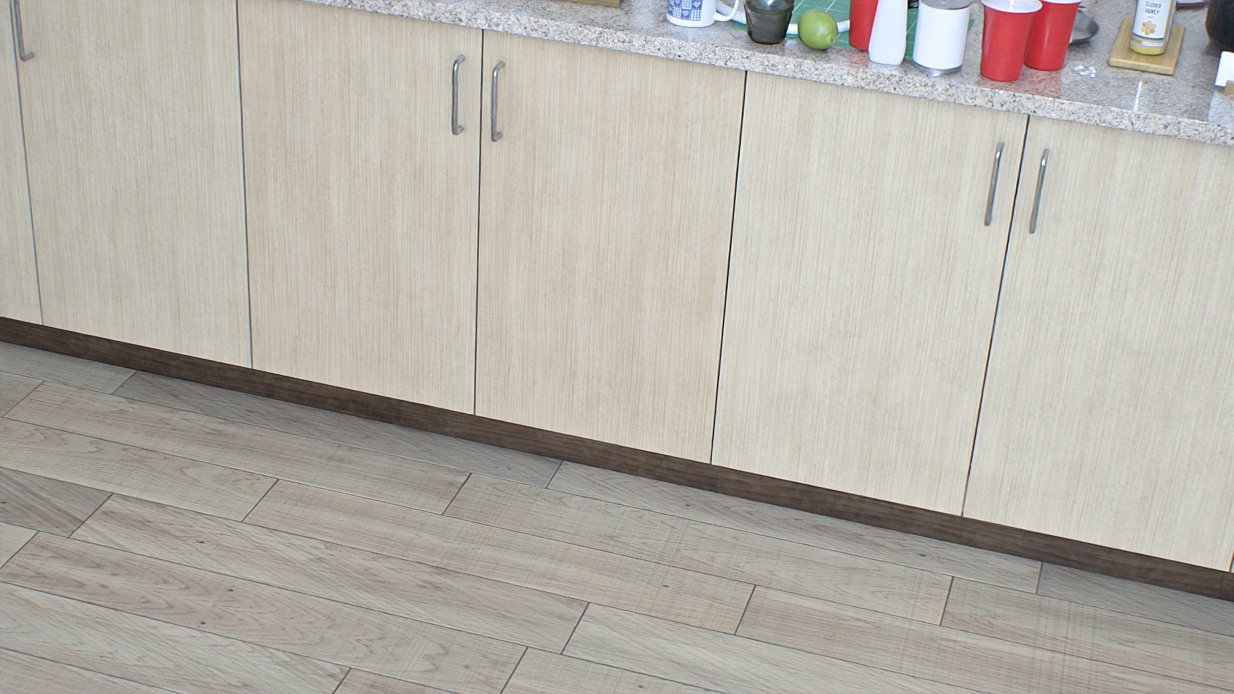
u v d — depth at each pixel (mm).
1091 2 3385
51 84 3526
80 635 3115
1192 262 3025
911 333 3228
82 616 3160
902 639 3224
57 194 3635
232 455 3619
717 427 3426
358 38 3292
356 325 3563
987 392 3235
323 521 3441
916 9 3298
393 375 3589
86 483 3509
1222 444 3149
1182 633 3282
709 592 3313
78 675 3026
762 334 3314
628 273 3340
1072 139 2994
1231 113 2933
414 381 3580
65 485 3499
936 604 3318
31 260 3725
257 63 3375
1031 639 3243
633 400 3454
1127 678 3163
